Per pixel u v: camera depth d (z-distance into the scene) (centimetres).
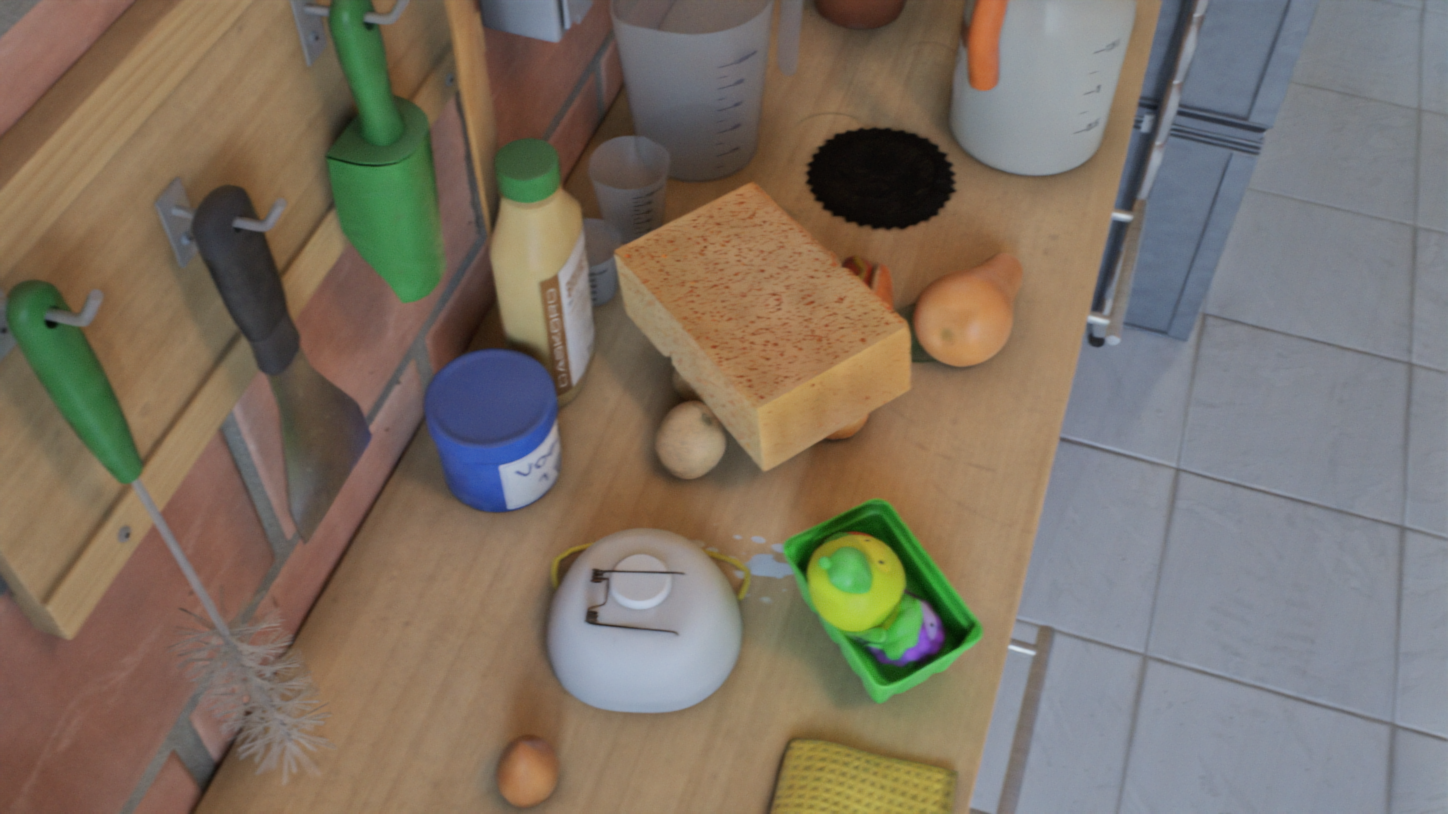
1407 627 185.7
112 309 59.9
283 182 70.4
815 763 81.0
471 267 100.7
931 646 82.2
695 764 82.6
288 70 68.3
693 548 85.8
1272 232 231.5
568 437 97.3
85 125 54.7
